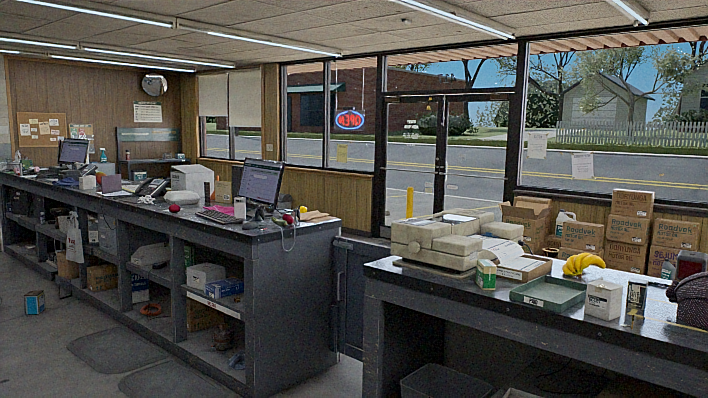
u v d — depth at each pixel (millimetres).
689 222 4504
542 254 5346
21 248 5901
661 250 4573
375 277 2163
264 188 3263
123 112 9450
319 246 3134
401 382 2191
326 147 7795
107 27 5495
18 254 5689
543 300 1691
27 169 5986
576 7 4198
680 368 1438
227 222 3020
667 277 4453
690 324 1577
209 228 2994
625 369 1536
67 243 4459
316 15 4698
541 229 5010
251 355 2848
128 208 3690
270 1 4210
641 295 1693
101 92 9111
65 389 2997
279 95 8336
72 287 4648
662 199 4821
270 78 8366
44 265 5226
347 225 7533
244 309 2849
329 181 7692
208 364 3169
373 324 2206
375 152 7105
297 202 8227
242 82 8941
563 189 5471
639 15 4197
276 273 2887
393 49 6631
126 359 3368
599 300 1617
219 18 4920
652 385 2091
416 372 2283
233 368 3084
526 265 2103
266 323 2872
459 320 1912
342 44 6325
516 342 2510
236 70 8951
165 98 10046
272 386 2964
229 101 9250
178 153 10008
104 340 3654
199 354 3280
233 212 3395
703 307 1539
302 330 3103
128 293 3989
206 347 3385
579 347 1622
